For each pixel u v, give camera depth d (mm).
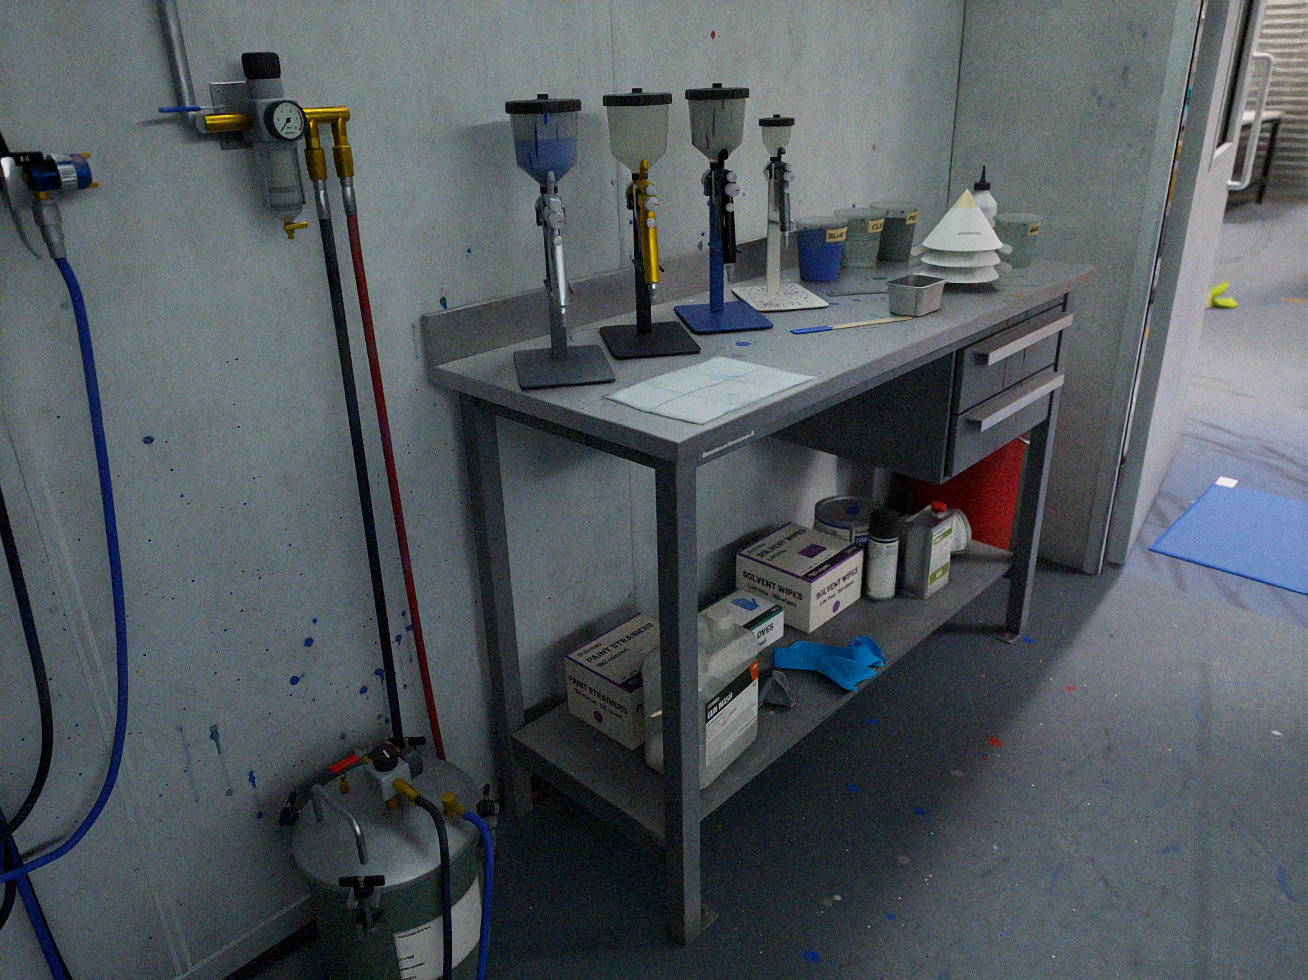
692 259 1889
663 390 1370
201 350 1285
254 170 1275
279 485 1416
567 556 1898
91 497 1233
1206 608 2479
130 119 1155
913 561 2162
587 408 1312
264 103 1179
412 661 1683
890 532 2112
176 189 1212
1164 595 2544
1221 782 1897
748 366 1464
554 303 1389
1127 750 1991
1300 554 2712
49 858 1235
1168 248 2348
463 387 1479
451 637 1734
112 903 1395
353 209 1318
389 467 1475
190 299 1258
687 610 1345
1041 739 2031
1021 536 2298
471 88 1478
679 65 1778
